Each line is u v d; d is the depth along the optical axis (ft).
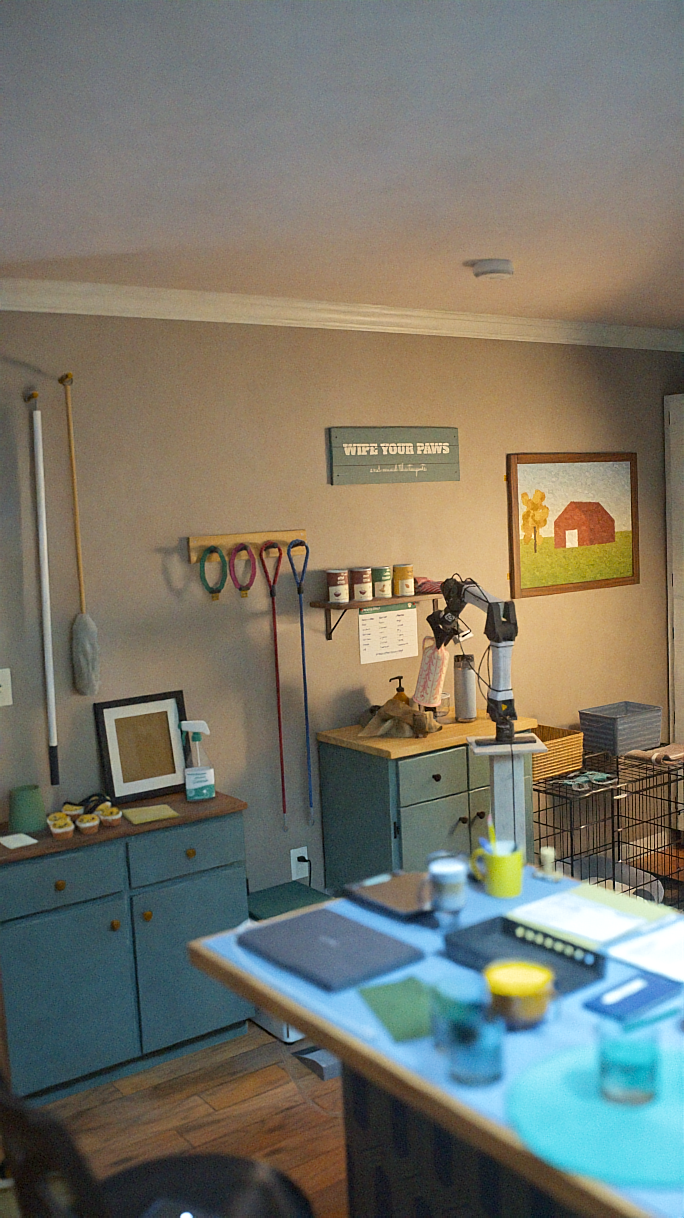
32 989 10.519
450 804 13.033
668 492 17.170
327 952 6.624
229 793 13.005
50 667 11.489
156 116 6.631
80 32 5.378
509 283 12.607
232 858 11.744
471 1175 6.650
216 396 12.621
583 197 8.955
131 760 12.100
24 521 11.401
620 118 7.031
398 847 12.692
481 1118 4.899
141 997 11.201
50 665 11.488
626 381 16.647
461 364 14.727
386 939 6.779
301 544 13.038
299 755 13.554
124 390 11.964
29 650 11.506
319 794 13.759
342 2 5.193
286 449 13.207
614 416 16.531
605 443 16.446
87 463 11.765
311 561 13.502
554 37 5.705
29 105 6.328
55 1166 4.724
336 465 13.571
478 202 8.988
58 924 10.641
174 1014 11.433
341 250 10.543
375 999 6.119
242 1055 11.709
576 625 16.289
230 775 13.000
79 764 11.896
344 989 6.234
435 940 6.918
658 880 15.159
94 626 11.707
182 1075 11.343
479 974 6.394
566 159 7.887
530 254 11.082
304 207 8.911
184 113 6.605
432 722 13.101
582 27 5.589
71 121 6.636
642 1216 4.167
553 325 15.497
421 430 14.317
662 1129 4.719
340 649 13.826
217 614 12.784
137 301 11.923
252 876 13.252
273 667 13.267
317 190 8.430
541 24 5.536
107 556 11.956
